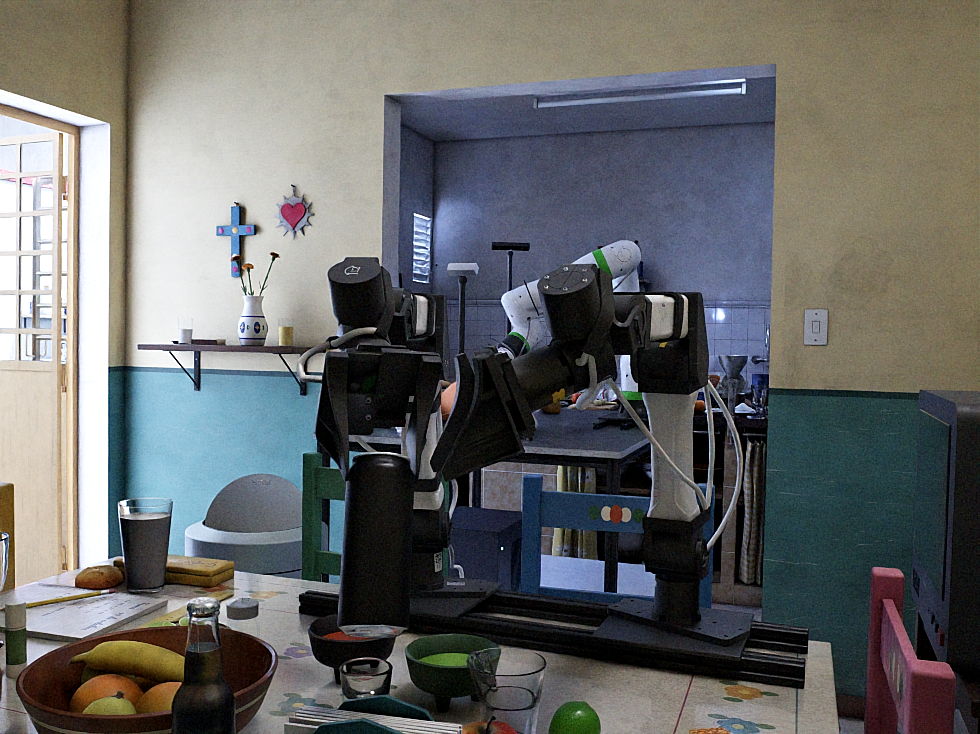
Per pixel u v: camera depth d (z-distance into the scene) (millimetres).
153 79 3674
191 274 3632
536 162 6586
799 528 2871
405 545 833
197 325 3628
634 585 3518
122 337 3738
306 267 3452
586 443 2640
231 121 3551
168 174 3659
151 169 3687
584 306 851
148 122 3687
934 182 2713
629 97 5196
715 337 6181
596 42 3053
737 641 1181
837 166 2806
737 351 6134
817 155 2825
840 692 2840
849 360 2809
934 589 1150
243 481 2667
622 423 3293
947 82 2693
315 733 780
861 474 2805
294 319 3476
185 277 3643
